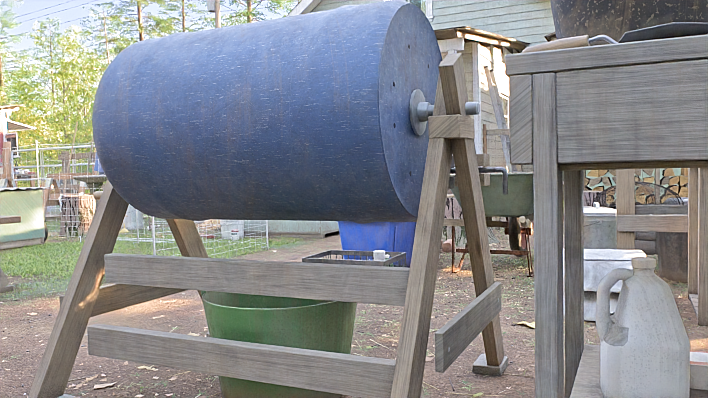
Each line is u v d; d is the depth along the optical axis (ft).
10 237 18.268
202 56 5.108
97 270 5.957
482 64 28.713
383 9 4.609
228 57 4.955
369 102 4.304
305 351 4.712
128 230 23.856
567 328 4.697
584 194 18.298
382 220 5.069
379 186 4.543
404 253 11.370
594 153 3.116
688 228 9.173
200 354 5.089
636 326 3.530
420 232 4.514
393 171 4.629
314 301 6.480
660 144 2.980
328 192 4.743
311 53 4.567
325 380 4.573
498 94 30.006
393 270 4.548
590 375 4.171
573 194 4.622
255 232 20.246
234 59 4.914
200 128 4.961
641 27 3.550
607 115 3.078
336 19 4.713
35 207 19.050
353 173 4.541
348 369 4.481
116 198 6.181
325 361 4.563
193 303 9.959
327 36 4.593
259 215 5.446
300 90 4.536
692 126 2.914
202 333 8.049
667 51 2.940
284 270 4.970
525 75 3.243
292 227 19.604
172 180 5.328
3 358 7.097
